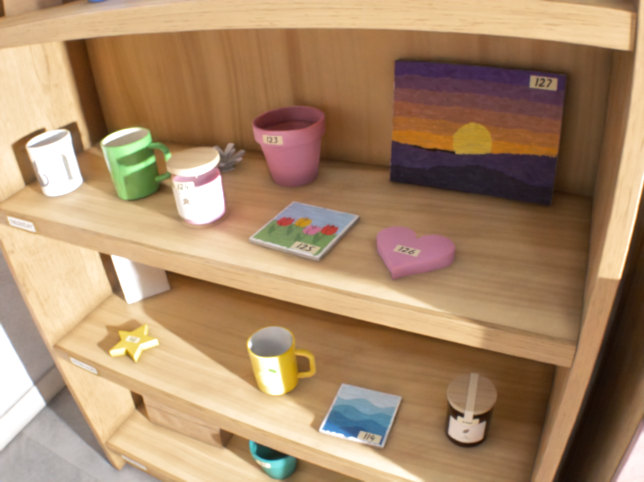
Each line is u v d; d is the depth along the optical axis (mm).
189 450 1247
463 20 392
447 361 964
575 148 716
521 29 375
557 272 605
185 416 1242
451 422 793
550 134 688
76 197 889
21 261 981
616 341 770
